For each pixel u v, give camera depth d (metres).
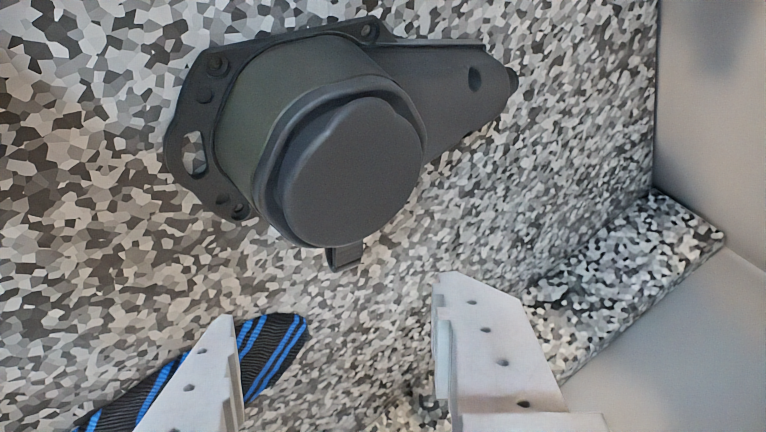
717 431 0.376
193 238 0.246
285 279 0.291
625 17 0.319
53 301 0.228
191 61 0.203
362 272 0.321
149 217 0.229
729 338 0.402
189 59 0.202
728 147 0.363
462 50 0.257
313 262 0.295
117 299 0.243
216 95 0.210
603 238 0.445
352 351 0.361
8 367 0.234
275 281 0.288
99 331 0.248
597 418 0.073
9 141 0.187
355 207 0.216
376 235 0.310
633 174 0.428
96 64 0.188
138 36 0.190
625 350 0.418
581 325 0.415
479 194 0.339
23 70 0.178
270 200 0.206
